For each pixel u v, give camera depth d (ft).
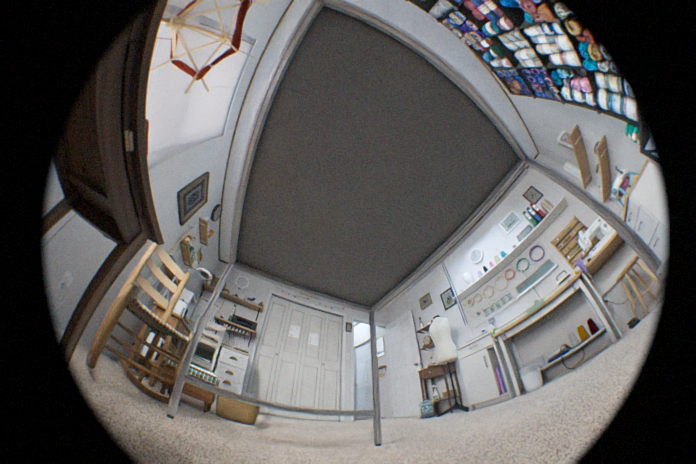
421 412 5.691
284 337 9.102
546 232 5.715
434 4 2.117
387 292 3.760
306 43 1.214
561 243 4.837
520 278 6.282
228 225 8.247
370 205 2.477
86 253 1.121
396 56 1.318
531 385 3.024
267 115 1.693
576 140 2.949
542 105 3.563
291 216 2.576
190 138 3.227
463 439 1.436
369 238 2.840
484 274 7.523
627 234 0.519
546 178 6.111
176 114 2.320
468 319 7.939
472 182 2.209
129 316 2.482
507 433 1.010
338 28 1.122
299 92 1.562
